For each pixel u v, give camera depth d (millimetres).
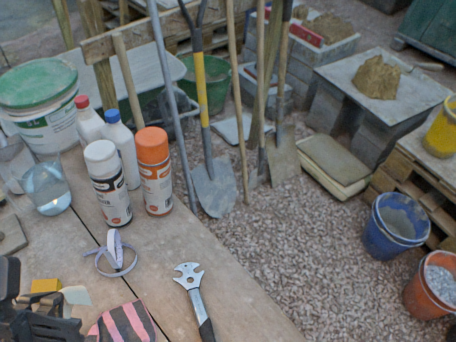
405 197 1435
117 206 655
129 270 687
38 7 2818
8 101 656
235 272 683
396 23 2580
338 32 1680
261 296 662
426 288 1281
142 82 1434
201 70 1086
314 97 1984
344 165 1699
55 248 715
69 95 694
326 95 1713
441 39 2179
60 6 1450
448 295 1320
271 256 1608
